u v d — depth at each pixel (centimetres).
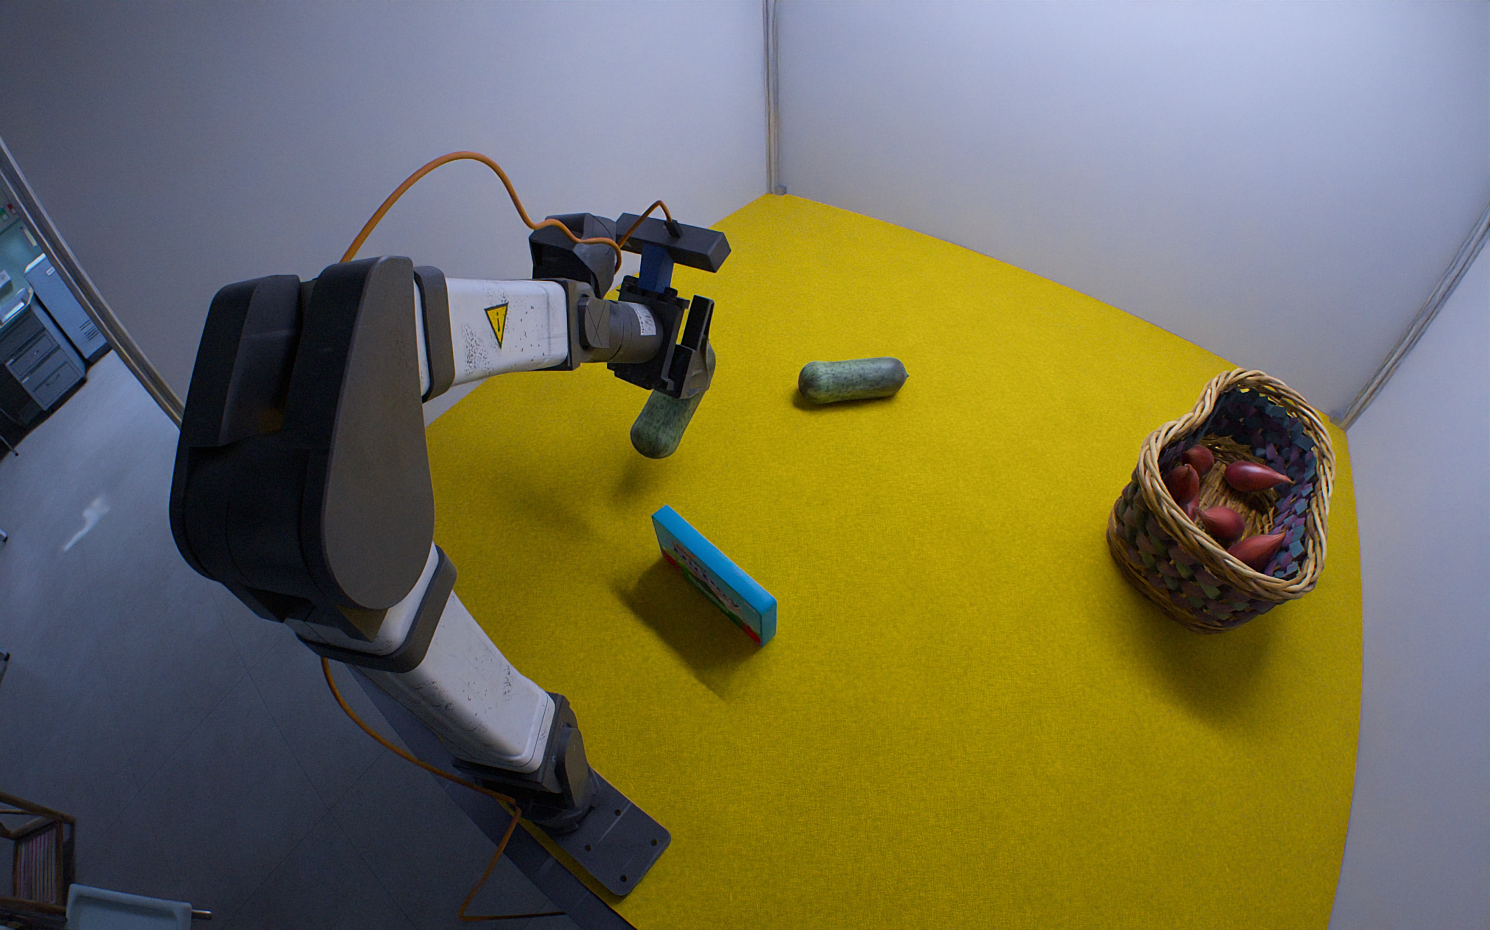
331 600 16.6
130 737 123.9
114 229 32.2
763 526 63.0
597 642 55.2
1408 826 27.6
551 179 72.9
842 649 53.8
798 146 105.7
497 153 64.0
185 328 42.4
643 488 66.9
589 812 44.0
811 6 82.3
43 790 106.1
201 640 148.0
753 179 110.4
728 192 106.2
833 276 93.7
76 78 23.0
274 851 109.5
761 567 59.8
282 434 15.5
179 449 15.9
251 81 36.3
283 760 125.6
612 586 59.0
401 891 107.3
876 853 41.9
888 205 103.6
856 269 95.0
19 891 78.8
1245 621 47.7
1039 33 65.4
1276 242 62.3
